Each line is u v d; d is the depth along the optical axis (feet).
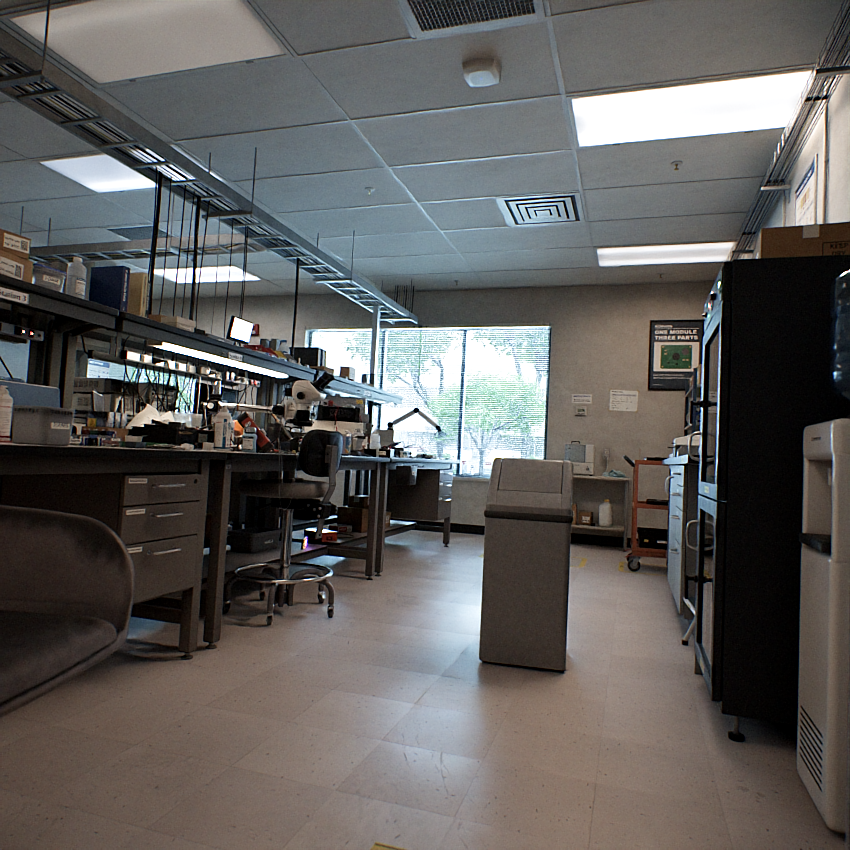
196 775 5.342
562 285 22.776
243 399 26.644
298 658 8.464
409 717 6.743
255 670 7.926
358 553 14.054
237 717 6.526
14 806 4.764
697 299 21.565
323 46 10.012
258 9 9.224
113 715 6.424
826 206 9.951
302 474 25.591
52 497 7.301
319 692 7.312
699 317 21.509
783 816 5.168
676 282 21.741
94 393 9.114
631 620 11.478
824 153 9.998
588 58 9.976
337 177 14.775
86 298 22.143
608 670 8.618
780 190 12.625
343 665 8.277
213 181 12.291
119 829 4.548
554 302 23.010
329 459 10.556
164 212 17.587
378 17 9.282
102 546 4.080
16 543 4.108
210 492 16.039
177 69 10.808
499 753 6.022
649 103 11.106
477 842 4.609
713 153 12.766
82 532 4.115
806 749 5.514
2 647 3.115
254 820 4.741
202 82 11.178
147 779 5.240
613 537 21.862
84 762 5.463
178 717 6.455
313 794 5.140
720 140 12.250
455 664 8.545
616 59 9.966
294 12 9.266
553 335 22.943
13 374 19.701
